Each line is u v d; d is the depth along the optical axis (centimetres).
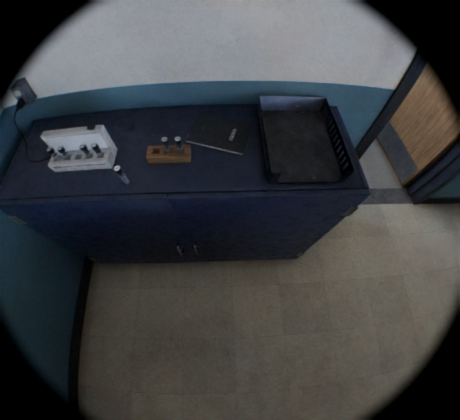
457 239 153.8
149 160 70.1
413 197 167.1
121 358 121.1
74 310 122.4
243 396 113.5
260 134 77.3
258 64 70.0
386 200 169.2
